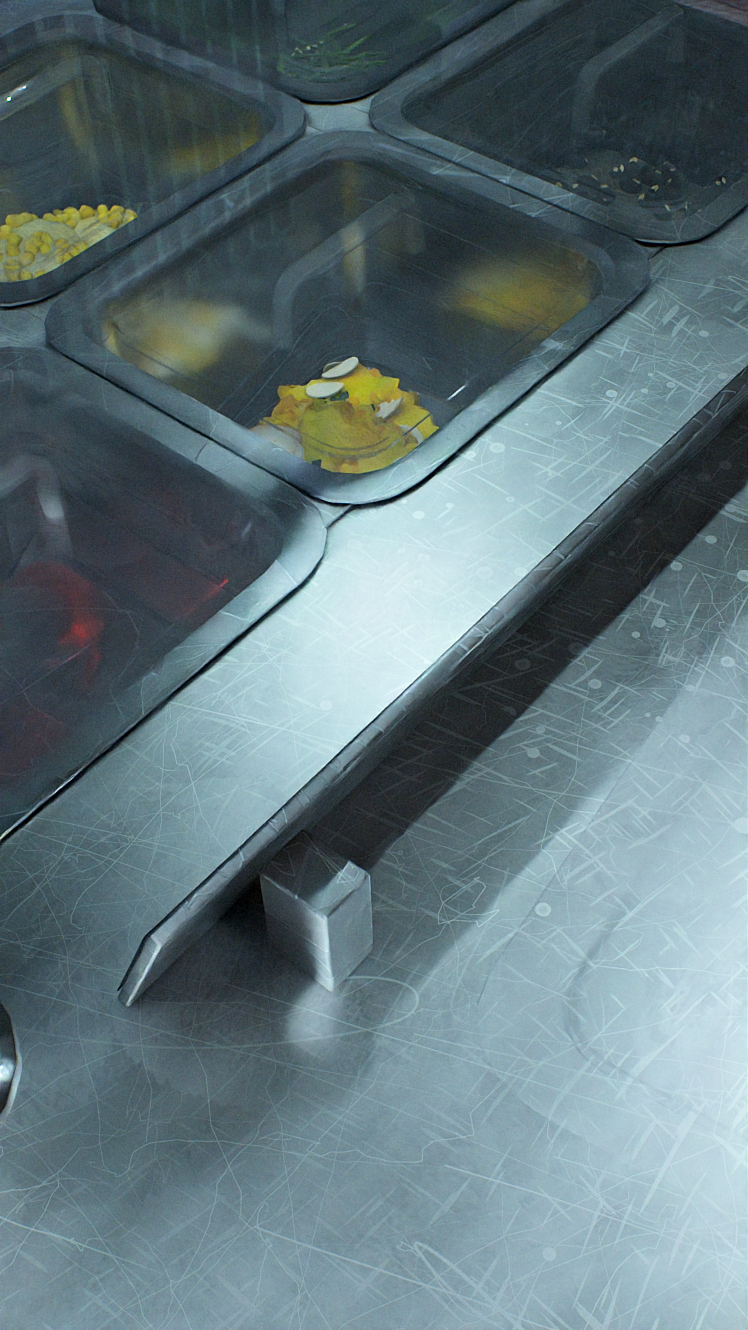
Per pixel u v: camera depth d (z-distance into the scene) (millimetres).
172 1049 366
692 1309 323
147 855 401
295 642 448
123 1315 326
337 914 352
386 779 415
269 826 344
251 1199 341
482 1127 351
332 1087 358
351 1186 343
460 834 403
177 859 400
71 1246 335
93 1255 334
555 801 409
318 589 461
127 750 424
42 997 375
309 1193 342
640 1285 327
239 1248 334
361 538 475
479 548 471
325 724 428
